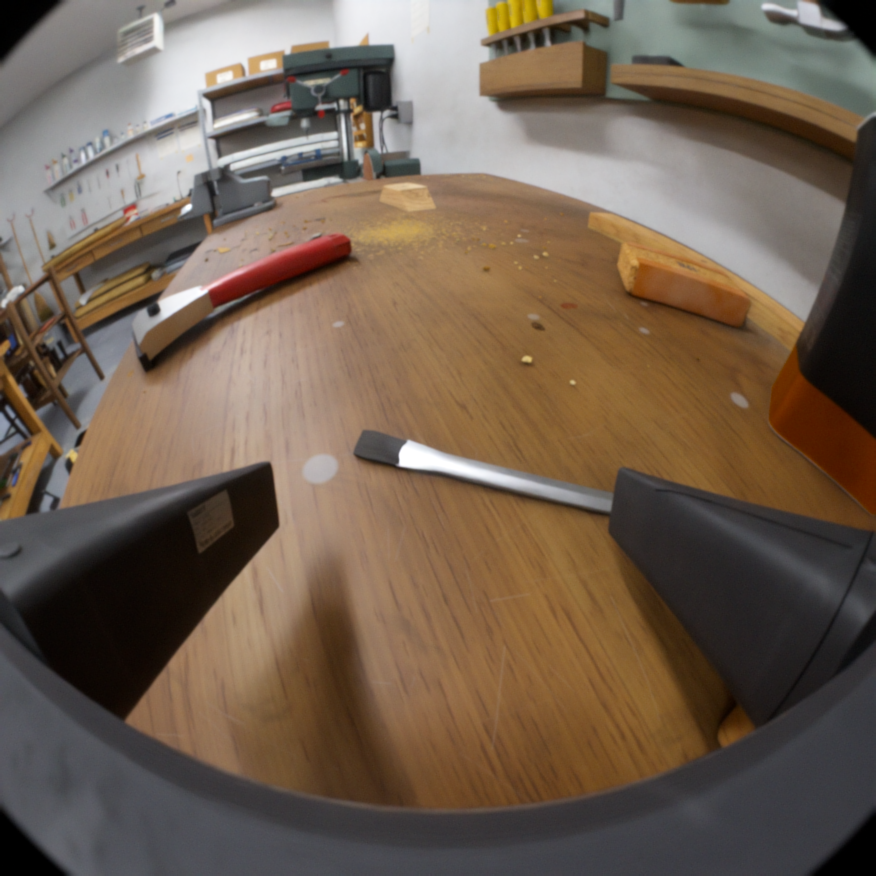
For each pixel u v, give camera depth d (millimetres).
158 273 2494
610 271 288
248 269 243
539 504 126
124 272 2408
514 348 194
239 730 70
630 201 478
